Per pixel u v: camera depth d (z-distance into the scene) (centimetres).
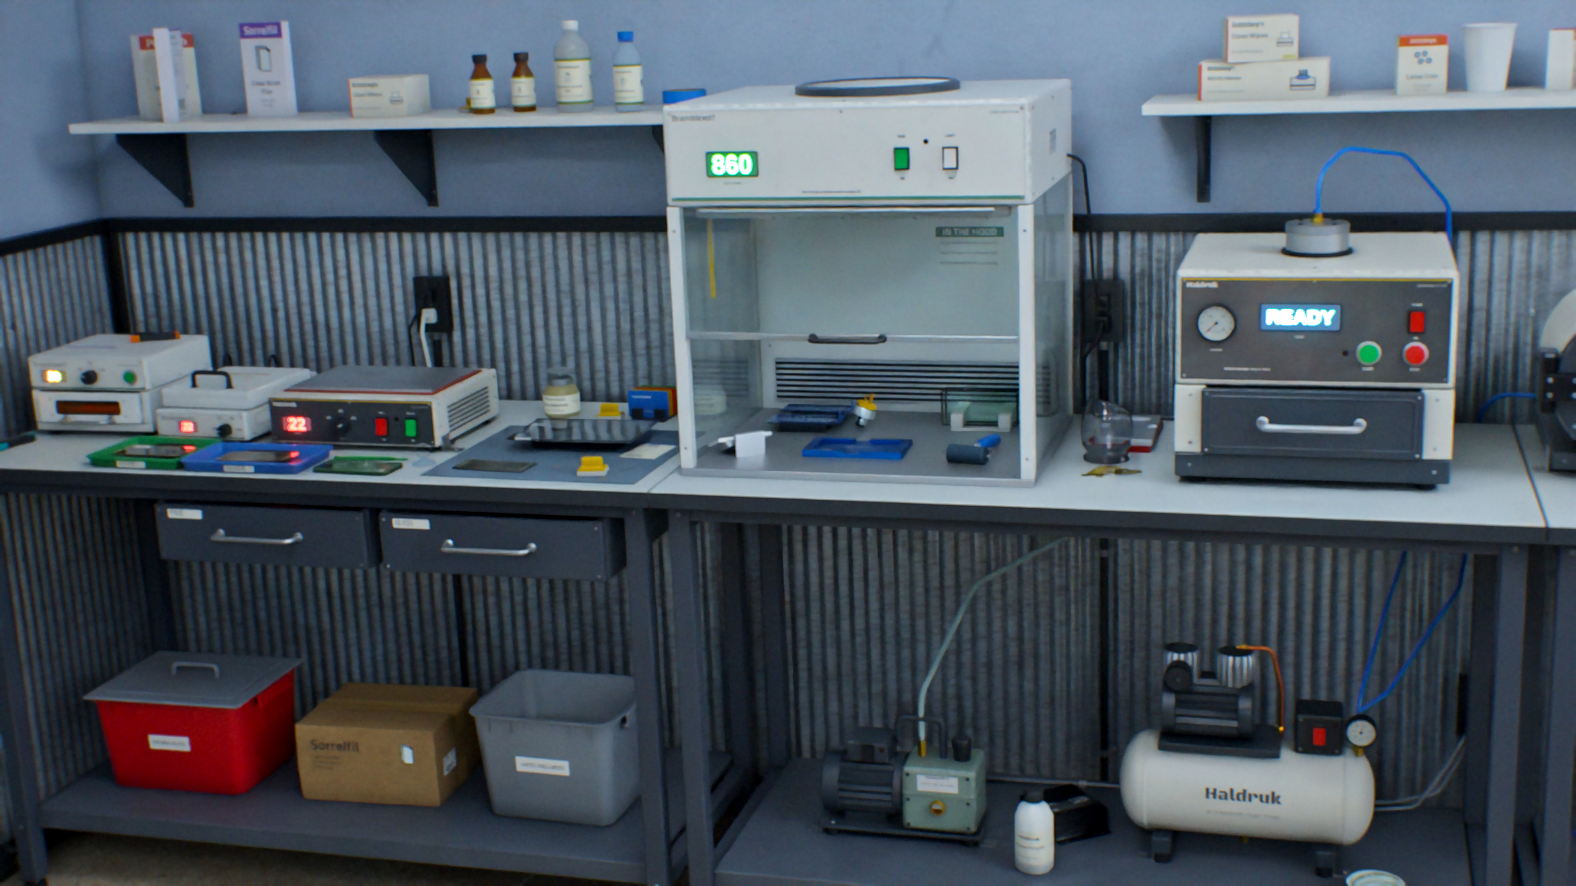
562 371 382.5
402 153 385.5
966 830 351.1
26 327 396.0
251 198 410.9
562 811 367.7
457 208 398.4
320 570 426.7
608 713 384.7
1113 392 368.5
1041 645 384.4
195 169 412.8
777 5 369.7
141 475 352.6
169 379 383.3
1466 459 324.4
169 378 383.3
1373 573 362.8
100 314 418.3
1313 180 350.6
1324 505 301.1
